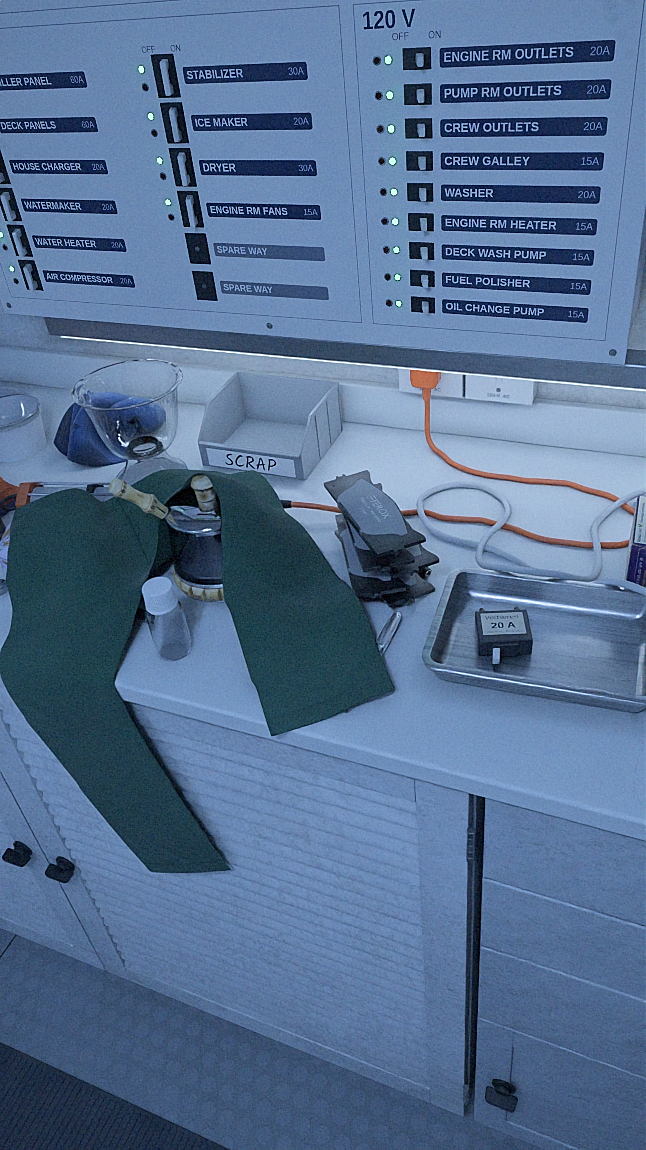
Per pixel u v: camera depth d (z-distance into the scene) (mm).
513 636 805
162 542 922
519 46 734
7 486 1129
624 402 1041
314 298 958
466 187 822
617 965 829
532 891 808
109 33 864
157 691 827
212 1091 1341
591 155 764
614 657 798
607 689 768
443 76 770
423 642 844
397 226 871
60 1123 1323
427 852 836
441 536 966
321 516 1028
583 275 830
